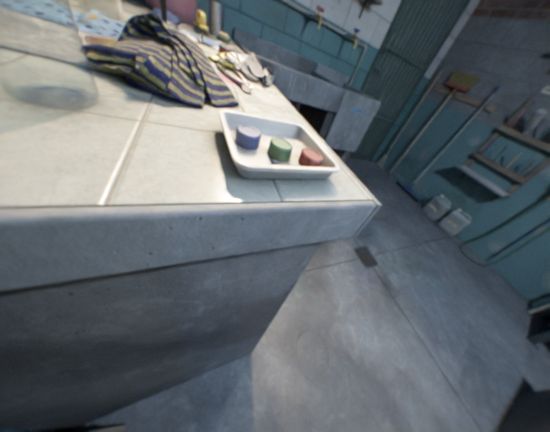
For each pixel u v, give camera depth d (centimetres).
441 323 121.4
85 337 24.4
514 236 179.2
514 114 176.7
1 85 18.0
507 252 183.3
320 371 81.7
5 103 16.5
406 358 98.0
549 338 127.6
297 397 73.3
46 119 16.7
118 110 21.4
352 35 161.1
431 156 241.7
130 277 20.0
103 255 14.1
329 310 102.9
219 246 18.6
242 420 64.5
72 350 25.3
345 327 99.1
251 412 66.5
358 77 204.5
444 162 229.1
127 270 16.1
